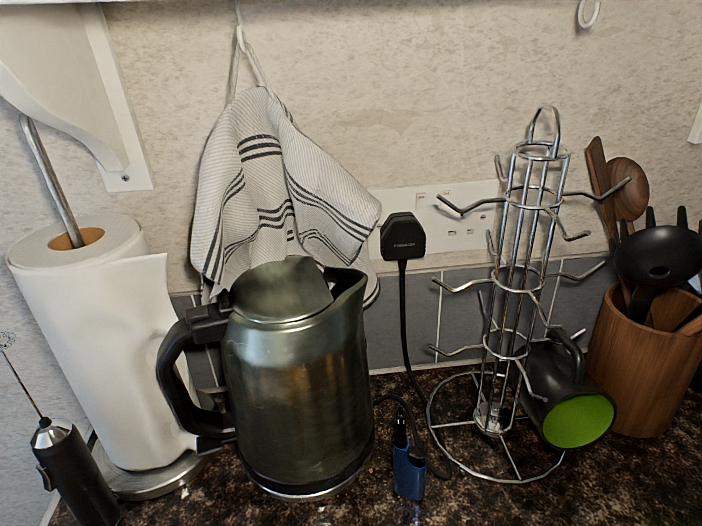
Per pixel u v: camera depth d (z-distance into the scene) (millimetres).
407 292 565
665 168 520
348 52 422
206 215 356
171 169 463
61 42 342
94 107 382
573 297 597
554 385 469
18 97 299
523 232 545
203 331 401
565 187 520
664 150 508
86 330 389
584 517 454
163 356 407
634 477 488
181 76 419
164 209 484
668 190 536
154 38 401
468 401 581
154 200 478
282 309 386
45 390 597
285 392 397
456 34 424
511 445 525
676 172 524
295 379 393
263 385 397
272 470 453
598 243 565
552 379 476
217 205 358
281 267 438
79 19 374
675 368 467
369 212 382
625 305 517
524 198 372
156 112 433
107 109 405
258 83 428
